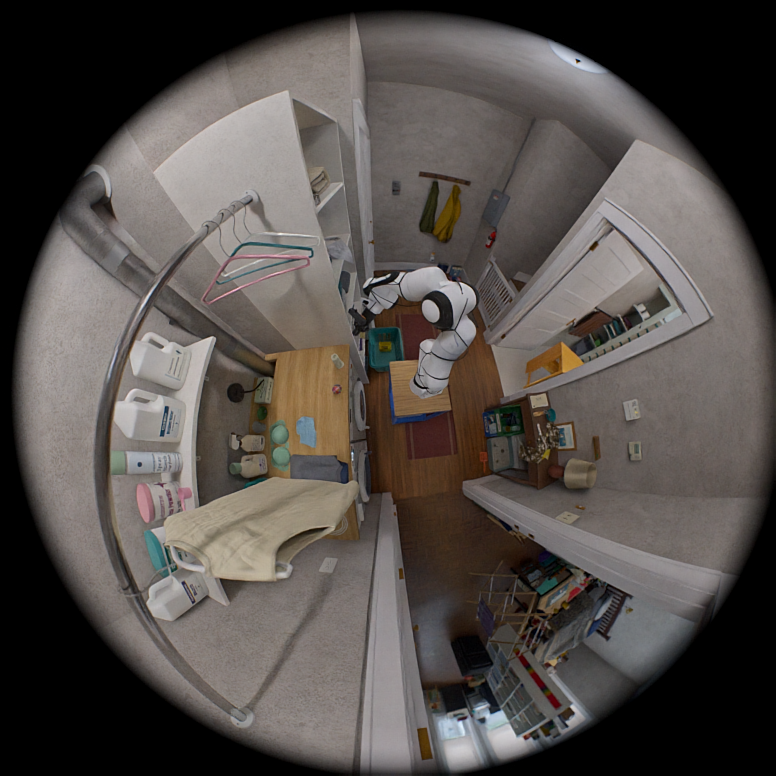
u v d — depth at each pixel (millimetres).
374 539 769
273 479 574
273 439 837
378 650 135
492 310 2191
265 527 219
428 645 862
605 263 547
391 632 199
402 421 1700
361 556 605
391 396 1761
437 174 936
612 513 349
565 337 2005
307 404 945
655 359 289
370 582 427
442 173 945
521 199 826
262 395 877
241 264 356
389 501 1390
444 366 623
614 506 380
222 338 532
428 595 1244
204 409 490
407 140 565
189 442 273
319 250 419
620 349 515
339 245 703
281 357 1013
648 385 349
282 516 281
